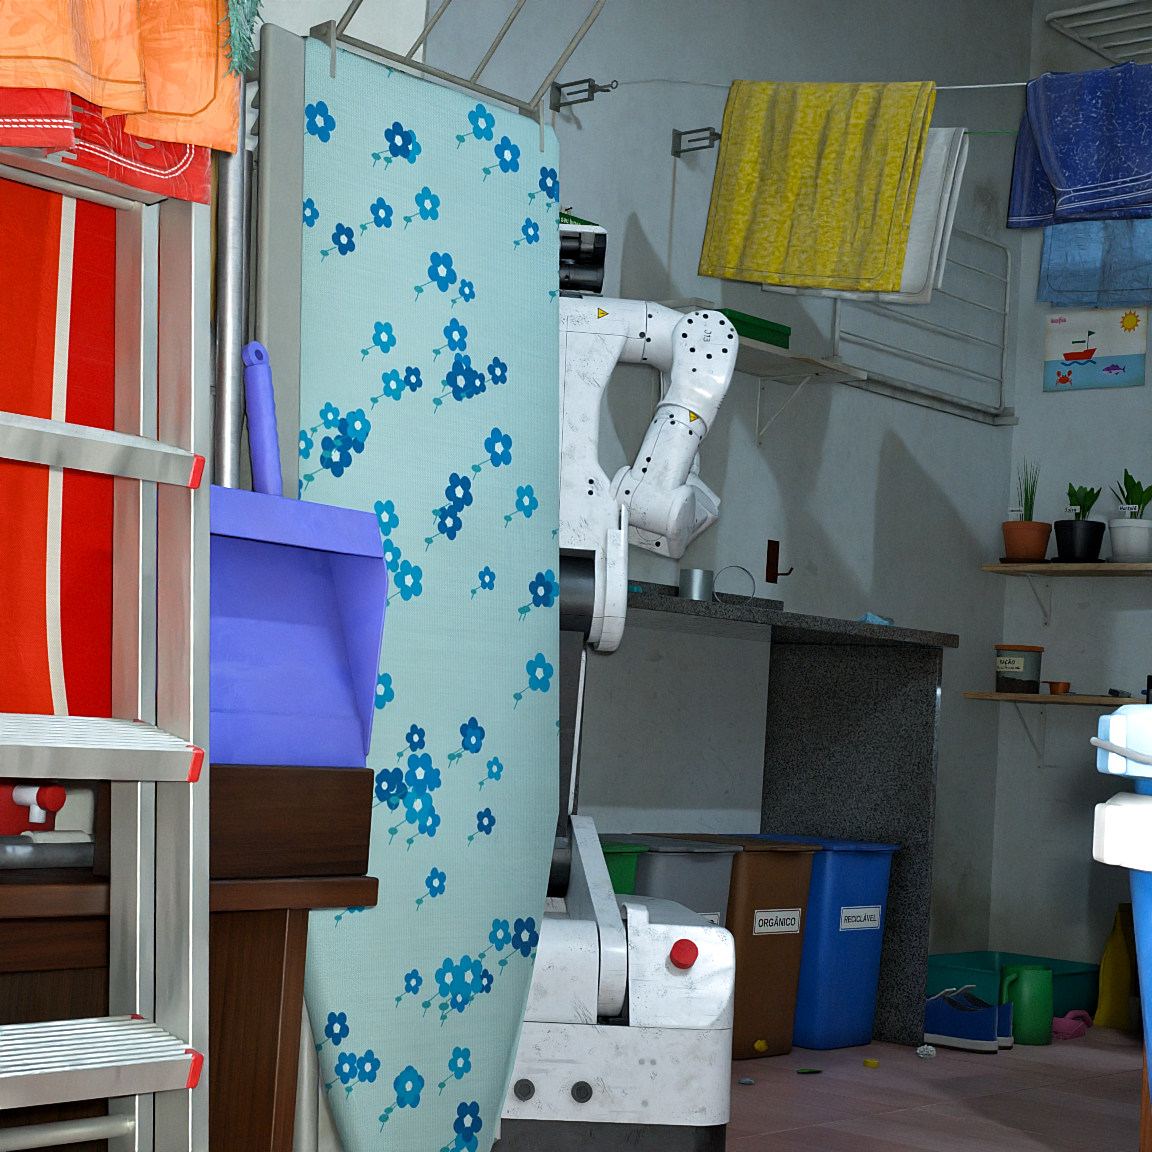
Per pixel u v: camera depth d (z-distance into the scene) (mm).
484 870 2056
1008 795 5704
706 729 4796
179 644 1549
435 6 4162
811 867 4432
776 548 4983
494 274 2139
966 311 5624
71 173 1513
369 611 1842
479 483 2097
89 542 1691
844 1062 4340
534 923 2103
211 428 1830
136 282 1624
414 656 2010
